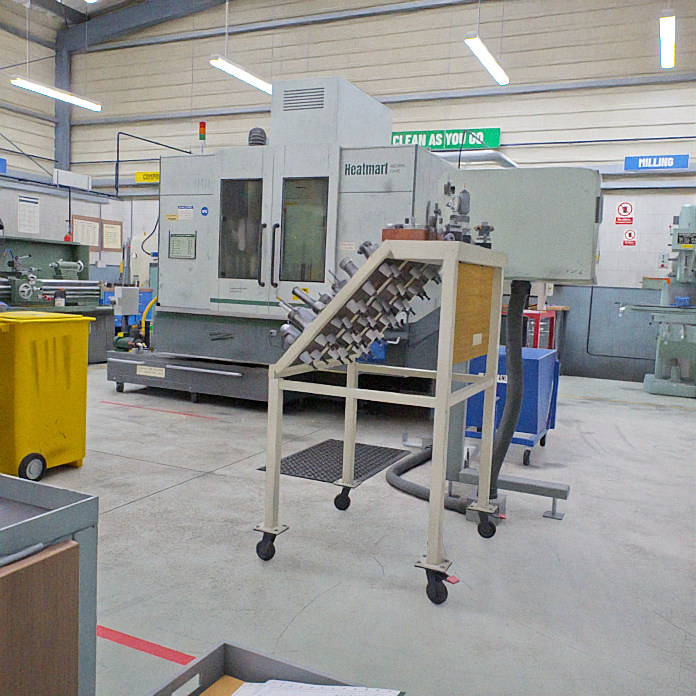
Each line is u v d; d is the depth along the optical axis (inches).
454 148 359.06
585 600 95.34
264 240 204.28
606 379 338.74
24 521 22.67
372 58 380.11
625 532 123.19
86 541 25.21
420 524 122.57
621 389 306.10
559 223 119.20
